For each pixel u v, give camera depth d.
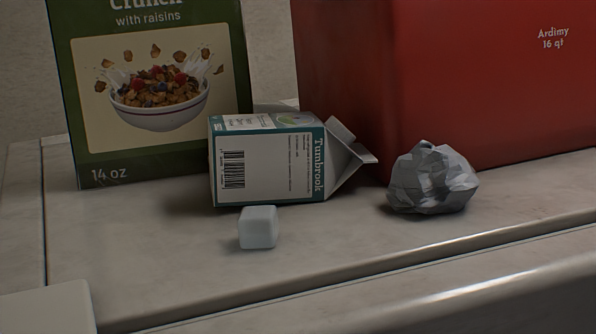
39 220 0.704
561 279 0.520
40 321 0.472
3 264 0.605
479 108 0.707
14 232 0.677
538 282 0.515
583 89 0.748
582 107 0.752
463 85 0.695
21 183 0.828
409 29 0.662
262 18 1.158
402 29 0.659
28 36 1.053
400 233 0.595
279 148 0.661
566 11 0.719
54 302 0.496
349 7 0.712
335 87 0.779
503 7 0.692
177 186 0.767
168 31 0.755
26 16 1.046
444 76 0.685
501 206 0.633
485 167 0.727
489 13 0.688
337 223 0.628
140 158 0.783
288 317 0.482
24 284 0.564
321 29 0.786
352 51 0.723
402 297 0.495
